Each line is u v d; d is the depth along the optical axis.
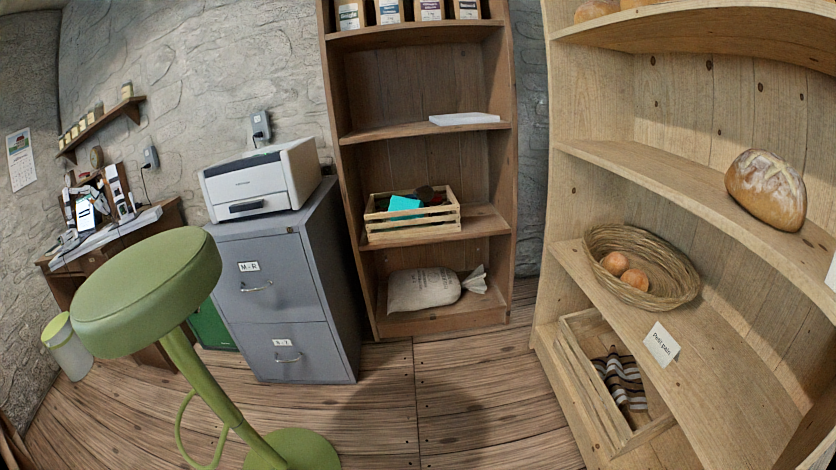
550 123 0.786
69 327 0.807
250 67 1.090
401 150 1.285
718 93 0.396
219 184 0.824
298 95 1.175
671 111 0.590
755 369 0.273
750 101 0.300
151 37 0.909
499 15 0.824
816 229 0.144
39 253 0.770
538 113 1.259
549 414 0.846
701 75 0.434
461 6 0.856
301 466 0.697
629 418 0.611
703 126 0.480
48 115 0.763
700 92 0.457
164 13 0.870
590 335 0.950
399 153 1.290
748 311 0.359
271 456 0.619
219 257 0.465
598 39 0.575
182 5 0.879
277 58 1.091
